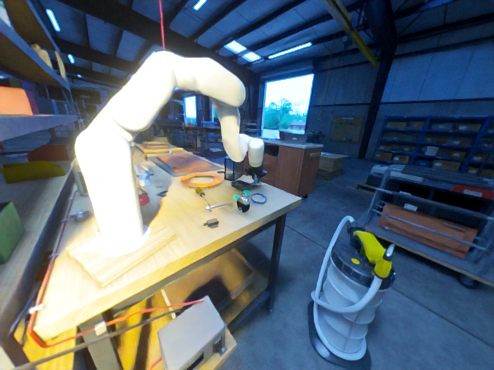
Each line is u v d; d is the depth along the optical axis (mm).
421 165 6001
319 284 1091
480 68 5129
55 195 679
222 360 439
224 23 6789
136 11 6525
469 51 5224
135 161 1354
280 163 2594
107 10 6072
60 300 319
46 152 1121
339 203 2823
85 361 744
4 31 517
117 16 6281
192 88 430
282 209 744
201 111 18903
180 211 655
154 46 9250
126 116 360
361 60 7302
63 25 8679
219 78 423
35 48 1328
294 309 1138
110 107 361
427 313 1166
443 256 1474
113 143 347
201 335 417
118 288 350
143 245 448
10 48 734
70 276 367
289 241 1810
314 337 976
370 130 7346
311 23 5976
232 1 5634
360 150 7437
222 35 7651
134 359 718
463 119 5400
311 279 1372
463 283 1401
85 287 346
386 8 4818
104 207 379
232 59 9662
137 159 1422
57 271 377
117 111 354
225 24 6841
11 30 573
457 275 1434
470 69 5260
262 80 11665
